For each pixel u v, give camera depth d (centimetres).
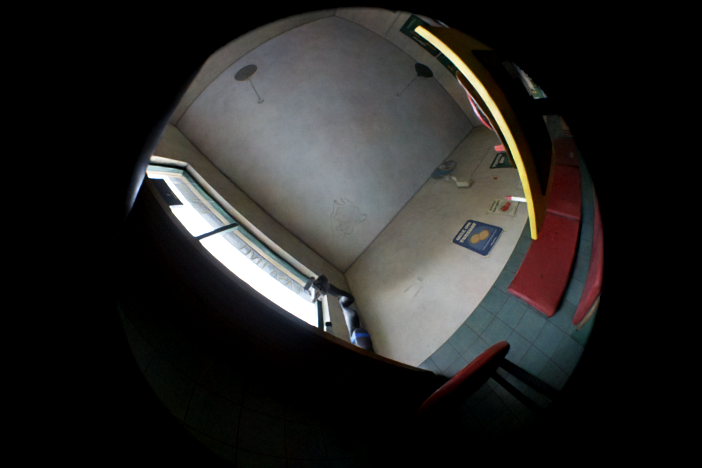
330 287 109.4
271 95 149.0
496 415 28.7
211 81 88.3
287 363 43.1
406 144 224.0
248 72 75.5
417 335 101.4
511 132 16.2
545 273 47.0
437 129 224.2
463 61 9.9
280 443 21.2
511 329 53.9
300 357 43.2
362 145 211.7
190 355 24.6
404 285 146.0
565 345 20.5
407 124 212.5
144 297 18.9
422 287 127.7
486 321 69.5
